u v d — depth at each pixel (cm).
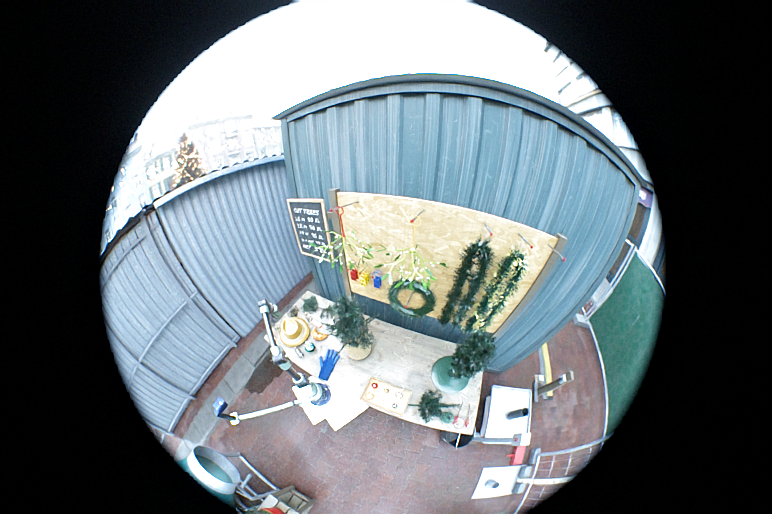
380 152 72.9
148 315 46.1
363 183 86.2
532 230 47.0
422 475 69.2
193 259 99.7
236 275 159.1
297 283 275.1
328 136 74.5
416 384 84.6
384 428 112.8
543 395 103.9
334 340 109.2
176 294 83.9
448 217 60.9
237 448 59.2
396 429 111.7
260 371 146.1
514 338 108.6
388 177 78.8
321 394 80.4
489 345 57.0
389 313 151.3
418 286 75.4
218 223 121.3
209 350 123.2
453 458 79.5
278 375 147.3
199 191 87.6
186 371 82.3
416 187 78.1
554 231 54.5
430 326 141.2
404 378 88.2
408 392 80.5
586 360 109.8
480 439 75.6
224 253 137.6
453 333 135.5
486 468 59.6
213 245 121.1
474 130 48.3
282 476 52.8
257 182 151.3
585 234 43.6
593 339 130.7
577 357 122.6
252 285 185.9
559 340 158.3
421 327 146.3
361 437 104.5
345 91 51.7
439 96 43.7
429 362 96.1
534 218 57.5
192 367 92.8
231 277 151.8
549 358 139.8
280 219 206.3
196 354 102.5
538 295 78.6
